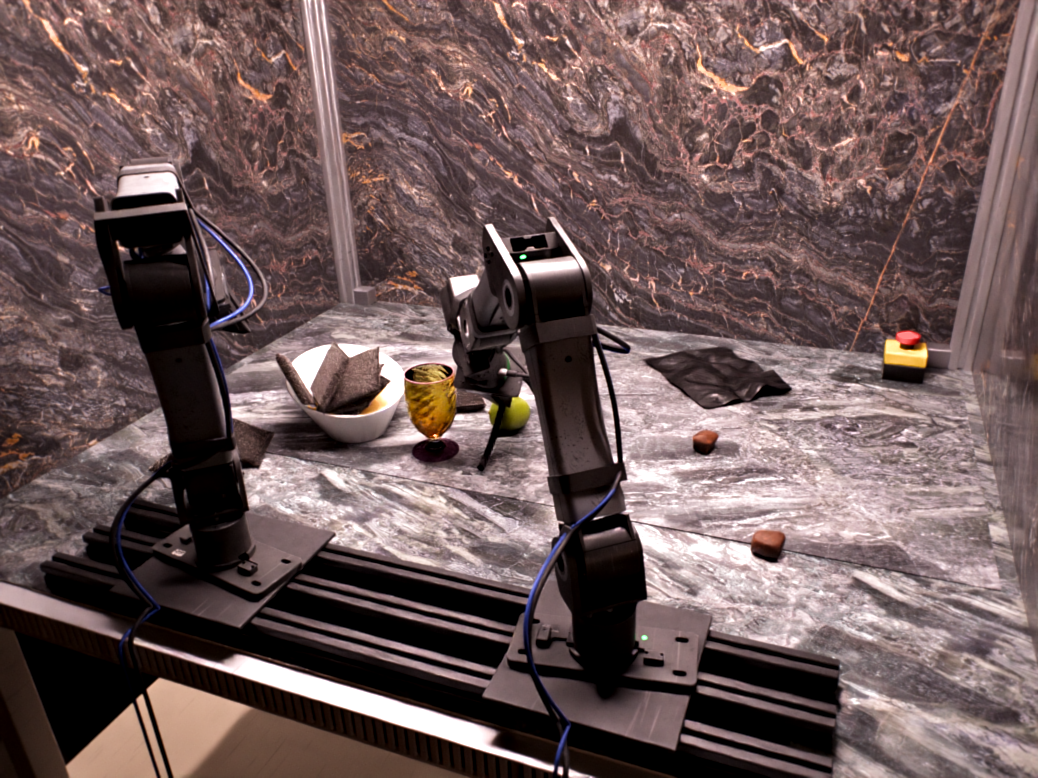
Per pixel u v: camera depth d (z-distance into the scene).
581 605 0.786
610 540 0.785
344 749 1.402
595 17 1.543
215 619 0.914
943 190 1.449
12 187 1.179
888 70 1.405
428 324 1.836
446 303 1.149
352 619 0.948
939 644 0.894
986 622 0.922
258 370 1.627
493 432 1.282
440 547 1.082
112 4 1.293
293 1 1.688
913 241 1.501
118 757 1.402
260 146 1.653
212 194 1.547
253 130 1.628
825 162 1.500
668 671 0.808
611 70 1.572
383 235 1.911
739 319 1.681
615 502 0.795
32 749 1.267
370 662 0.866
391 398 1.389
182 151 1.465
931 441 1.288
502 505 1.167
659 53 1.528
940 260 1.497
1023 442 1.055
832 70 1.436
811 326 1.633
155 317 0.780
